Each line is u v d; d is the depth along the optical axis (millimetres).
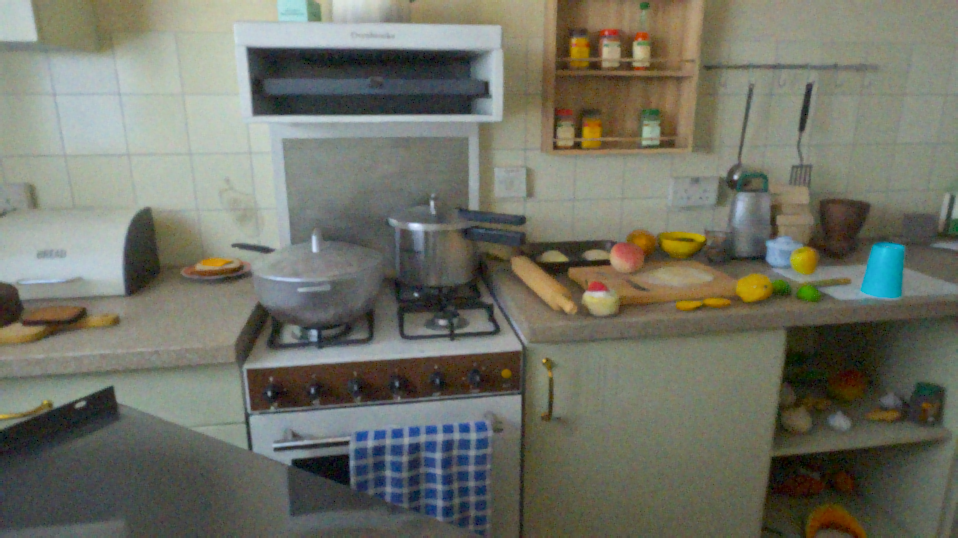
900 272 1395
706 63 1795
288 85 1311
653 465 1436
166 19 1544
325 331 1317
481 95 1507
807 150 1922
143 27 1541
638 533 1480
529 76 1722
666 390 1388
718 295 1415
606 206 1860
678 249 1739
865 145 1950
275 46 1261
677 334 1355
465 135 1689
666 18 1739
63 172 1591
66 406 889
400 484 1226
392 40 1292
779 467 2064
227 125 1626
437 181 1708
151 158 1617
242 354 1239
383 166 1673
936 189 2035
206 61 1579
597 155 1814
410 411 1268
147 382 1189
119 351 1126
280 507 709
